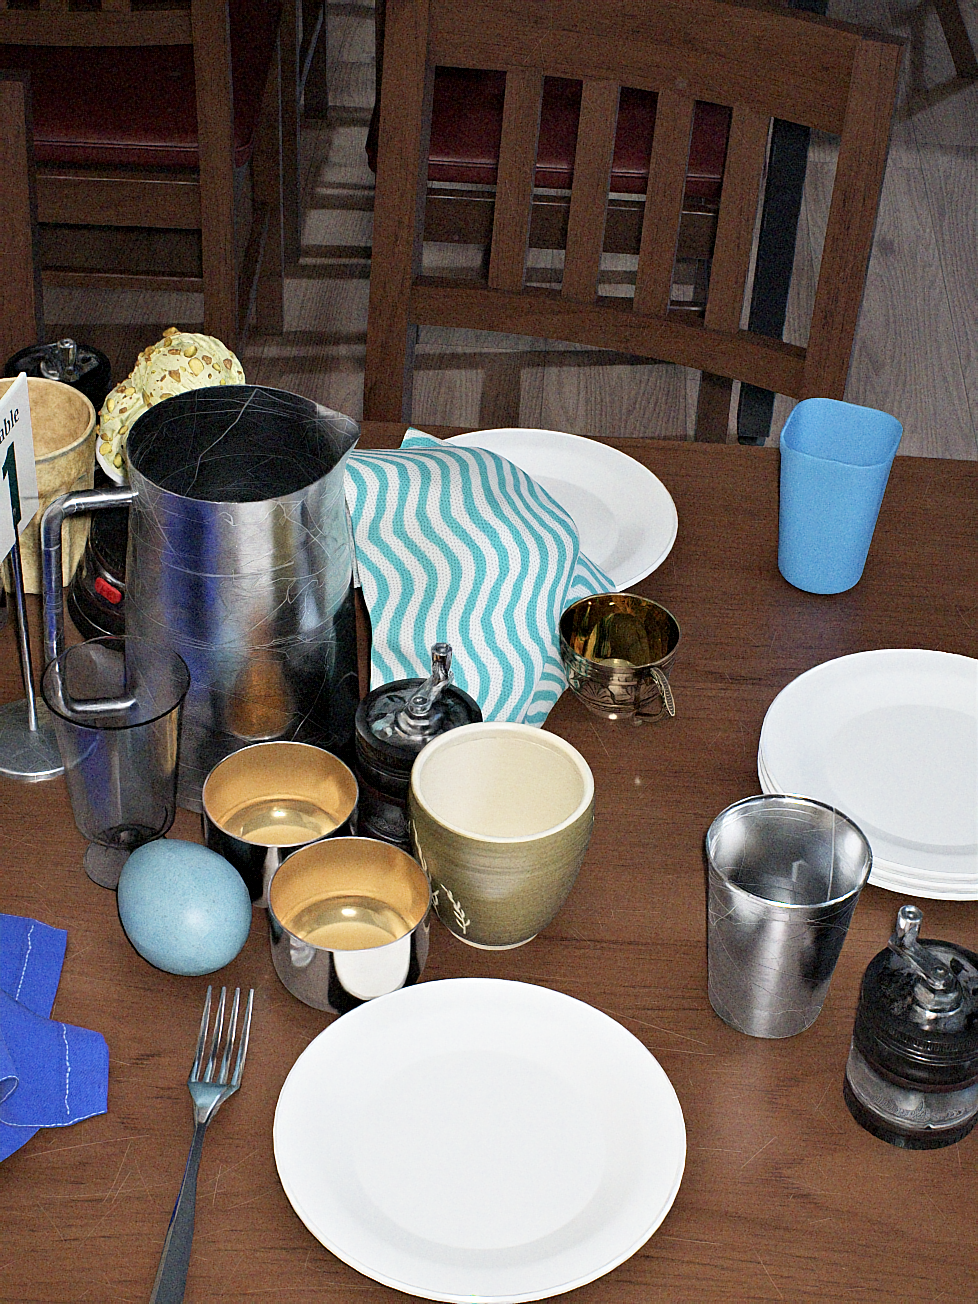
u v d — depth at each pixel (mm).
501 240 1865
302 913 1119
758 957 1043
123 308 3038
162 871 1071
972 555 1395
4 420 1102
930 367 3008
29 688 1202
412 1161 1011
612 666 1217
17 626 1302
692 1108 1049
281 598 1113
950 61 3763
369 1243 964
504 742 1123
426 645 1165
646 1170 1001
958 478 1459
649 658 1277
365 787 1149
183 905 1061
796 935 1028
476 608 1176
